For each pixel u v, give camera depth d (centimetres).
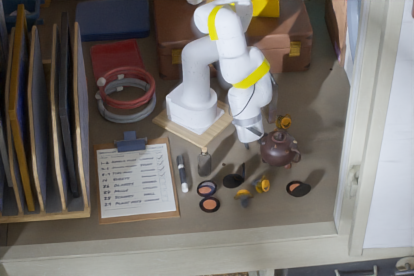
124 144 279.4
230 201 265.6
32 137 245.0
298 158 268.2
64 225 259.1
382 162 224.8
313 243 258.1
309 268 270.5
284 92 299.1
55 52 257.8
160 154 278.2
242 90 252.9
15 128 233.7
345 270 273.2
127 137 280.9
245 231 257.4
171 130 285.3
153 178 271.1
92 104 295.2
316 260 263.8
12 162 244.8
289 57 301.3
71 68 277.3
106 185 269.2
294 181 270.2
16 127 233.5
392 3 191.1
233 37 245.7
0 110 251.3
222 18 244.4
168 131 286.2
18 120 241.4
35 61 258.5
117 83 297.0
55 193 261.0
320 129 286.7
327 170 274.2
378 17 204.6
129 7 326.7
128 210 262.3
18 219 255.1
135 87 301.0
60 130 254.4
